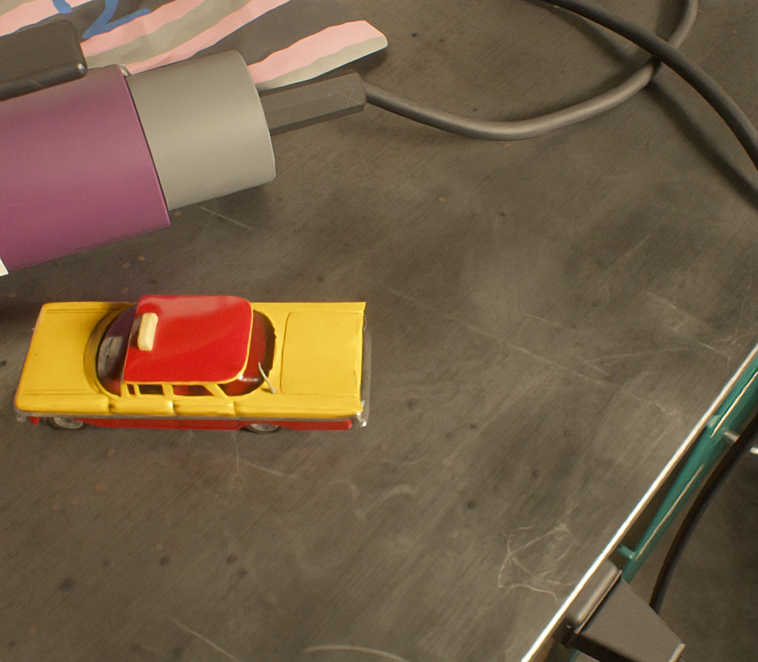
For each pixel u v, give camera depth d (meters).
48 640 0.246
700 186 0.342
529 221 0.333
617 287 0.315
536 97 0.372
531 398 0.289
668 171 0.347
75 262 0.323
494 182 0.344
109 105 0.287
